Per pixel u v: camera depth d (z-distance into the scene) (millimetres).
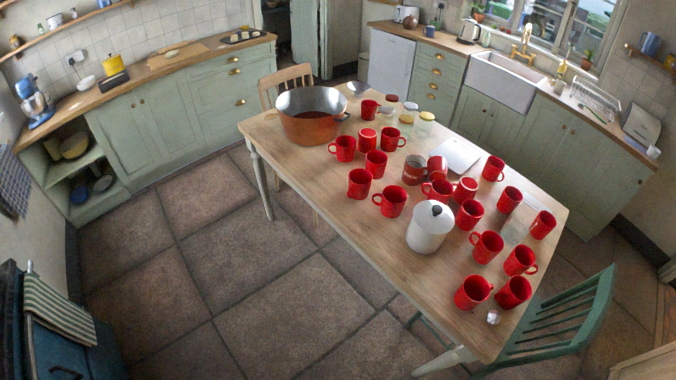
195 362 1155
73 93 1511
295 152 1114
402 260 770
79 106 1302
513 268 682
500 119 1891
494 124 1957
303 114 1285
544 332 1198
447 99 2171
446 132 1239
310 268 1582
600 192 1361
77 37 1336
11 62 1025
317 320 1360
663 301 1106
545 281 1435
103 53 1566
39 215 1182
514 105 1715
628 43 1051
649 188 1291
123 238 1673
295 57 3808
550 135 1560
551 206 906
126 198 1927
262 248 1673
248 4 2161
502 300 632
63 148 1503
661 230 1253
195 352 1193
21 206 912
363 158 1089
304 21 3125
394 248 799
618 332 1067
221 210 1882
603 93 1396
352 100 1434
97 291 1361
